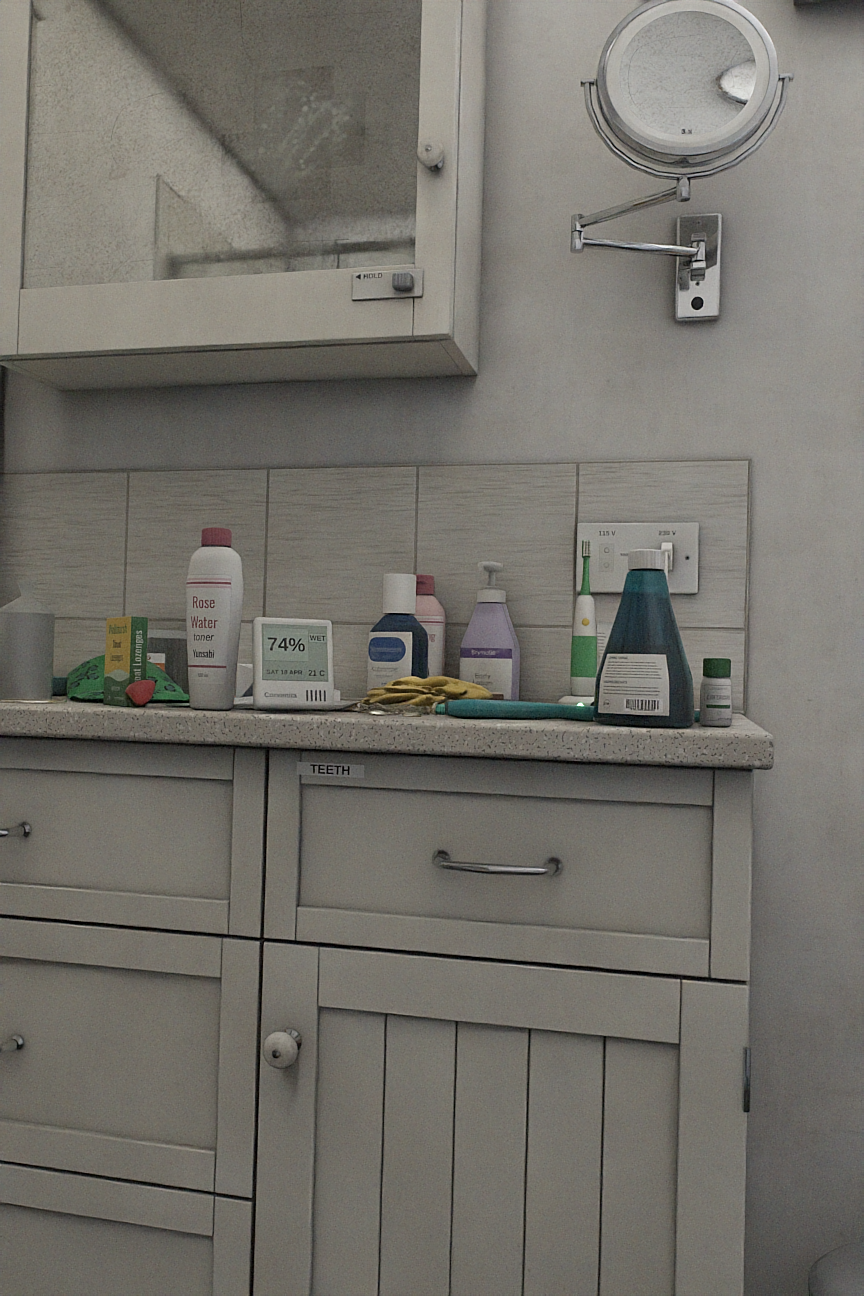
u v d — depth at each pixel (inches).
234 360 52.39
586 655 48.65
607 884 34.78
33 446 59.72
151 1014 38.38
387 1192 36.22
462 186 49.30
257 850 37.31
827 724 49.69
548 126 53.44
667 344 51.82
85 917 38.79
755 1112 50.00
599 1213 34.61
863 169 49.95
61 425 59.34
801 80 50.69
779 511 50.43
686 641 50.94
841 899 49.36
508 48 54.01
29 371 55.39
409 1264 35.98
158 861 38.47
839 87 50.28
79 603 58.44
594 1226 34.60
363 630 54.65
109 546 58.11
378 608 54.51
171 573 57.20
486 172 54.12
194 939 37.79
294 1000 36.86
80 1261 38.78
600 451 52.44
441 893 36.05
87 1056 38.93
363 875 36.69
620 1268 34.38
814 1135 49.37
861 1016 49.04
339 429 55.58
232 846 37.54
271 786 37.25
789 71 50.83
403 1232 36.05
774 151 50.89
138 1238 38.28
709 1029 33.67
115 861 38.86
